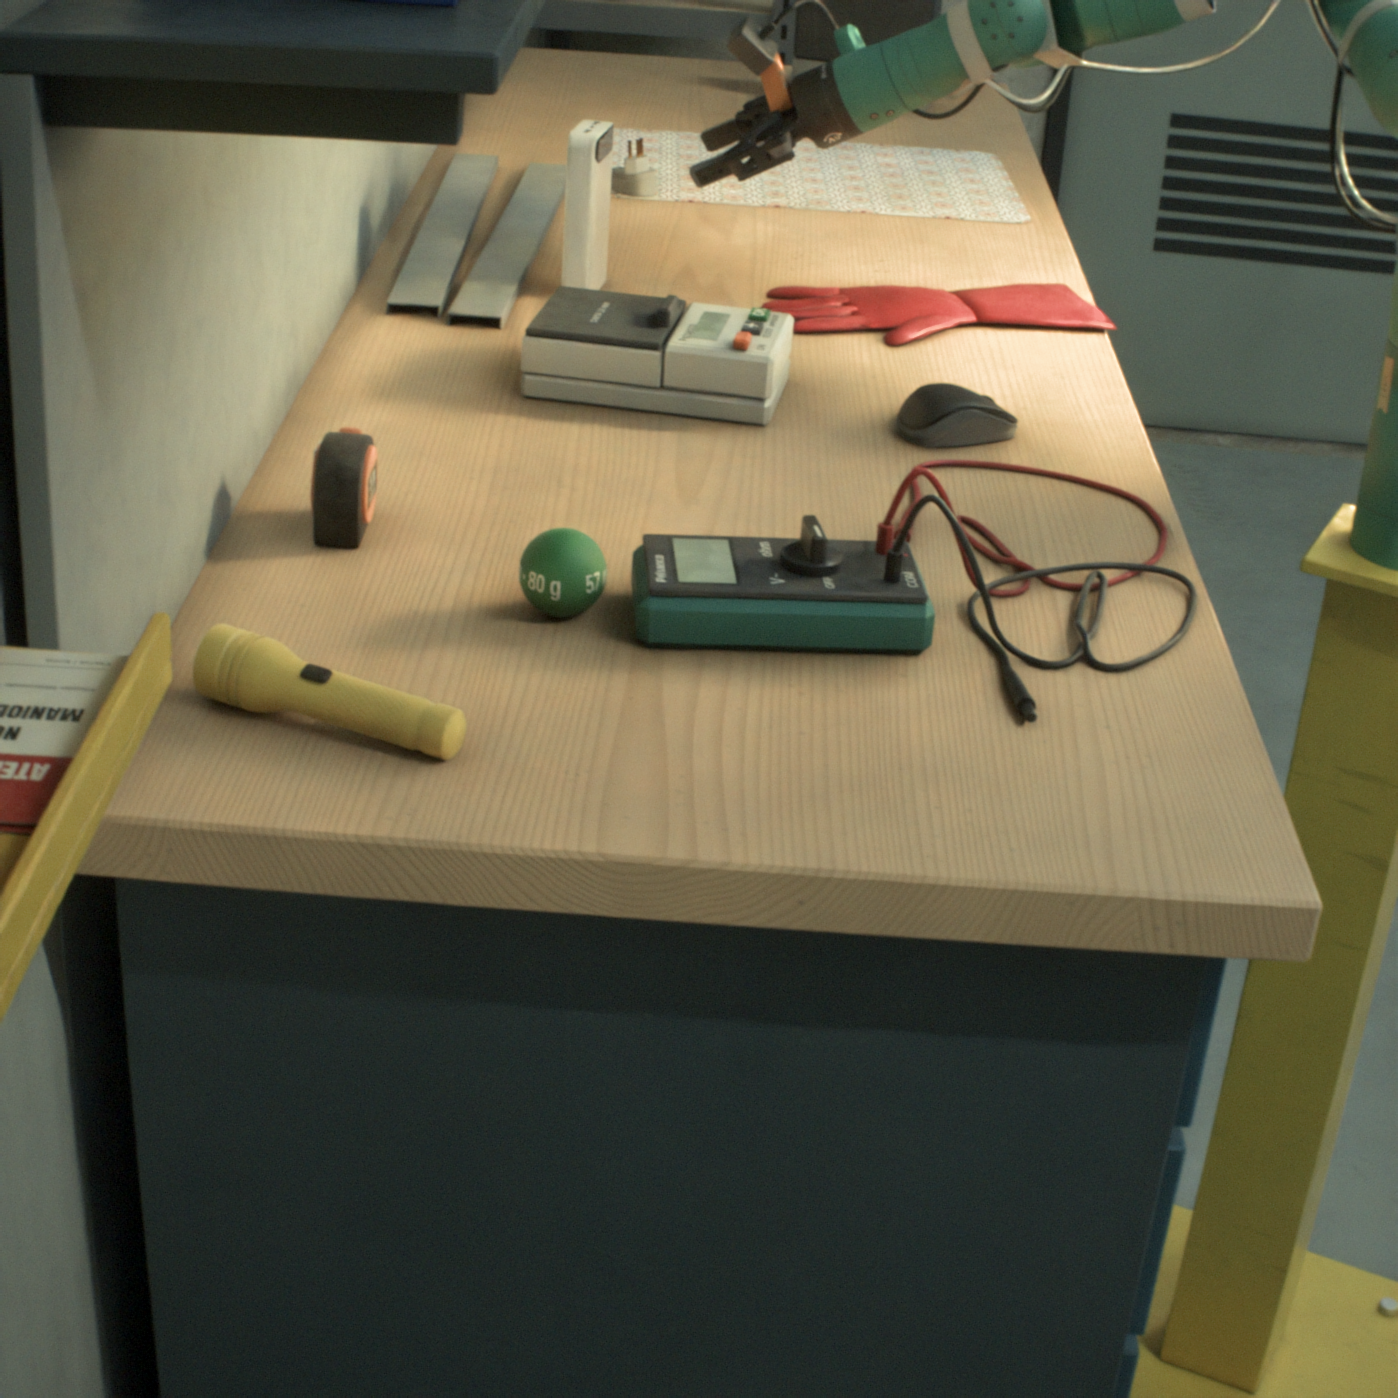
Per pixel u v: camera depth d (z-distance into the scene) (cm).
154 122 107.7
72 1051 138.0
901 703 141.3
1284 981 194.7
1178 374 442.3
